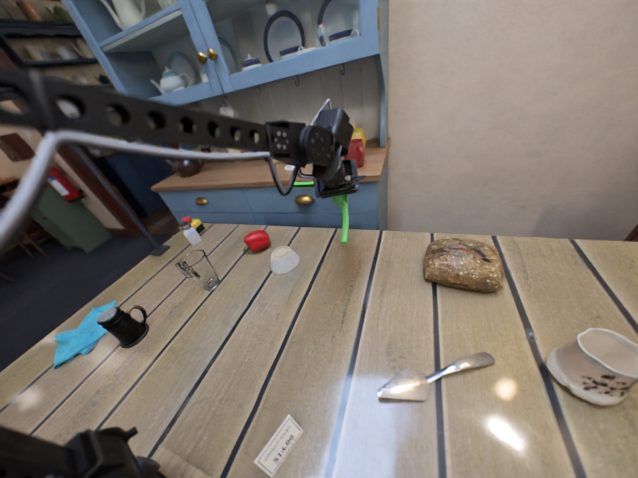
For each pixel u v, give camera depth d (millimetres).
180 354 556
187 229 915
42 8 2517
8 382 597
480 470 313
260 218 1201
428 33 868
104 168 2901
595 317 431
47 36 2528
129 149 184
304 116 1204
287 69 826
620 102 818
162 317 666
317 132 350
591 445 310
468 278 497
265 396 442
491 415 354
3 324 2005
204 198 1248
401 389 396
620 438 309
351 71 1011
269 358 501
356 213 976
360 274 638
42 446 212
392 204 1379
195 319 634
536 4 744
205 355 539
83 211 2732
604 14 713
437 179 1199
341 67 1014
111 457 251
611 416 327
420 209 1339
